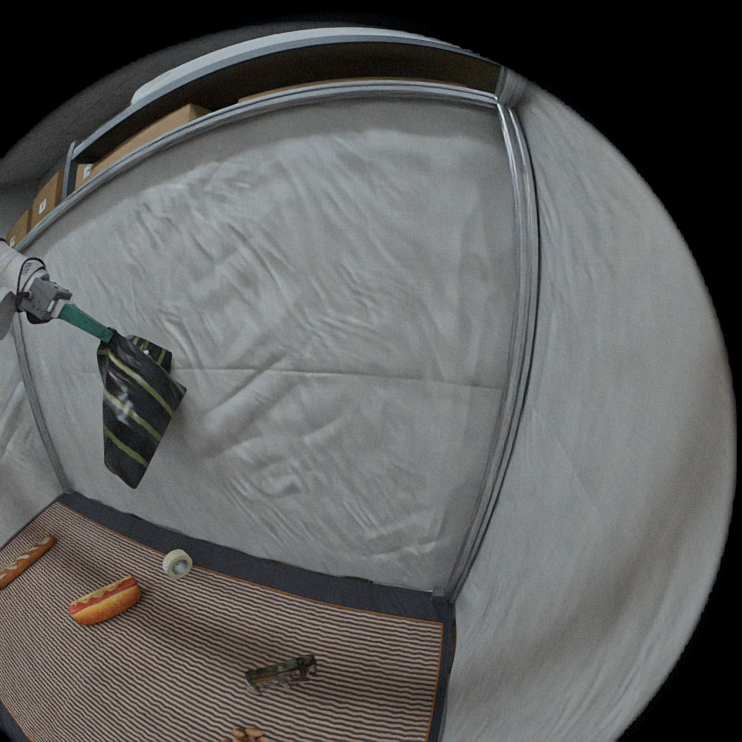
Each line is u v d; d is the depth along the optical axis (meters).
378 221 0.271
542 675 0.135
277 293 0.342
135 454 0.361
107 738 0.232
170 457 0.535
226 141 0.256
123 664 0.359
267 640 0.429
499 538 0.326
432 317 0.307
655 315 0.074
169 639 0.417
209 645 0.415
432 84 0.141
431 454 0.381
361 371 0.360
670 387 0.071
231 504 0.542
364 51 0.236
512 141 0.156
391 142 0.217
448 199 0.236
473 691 0.245
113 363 0.360
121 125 0.420
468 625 0.364
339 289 0.320
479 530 0.382
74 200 0.316
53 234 0.381
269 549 0.568
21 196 1.036
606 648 0.082
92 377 0.513
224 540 0.603
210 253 0.339
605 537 0.120
